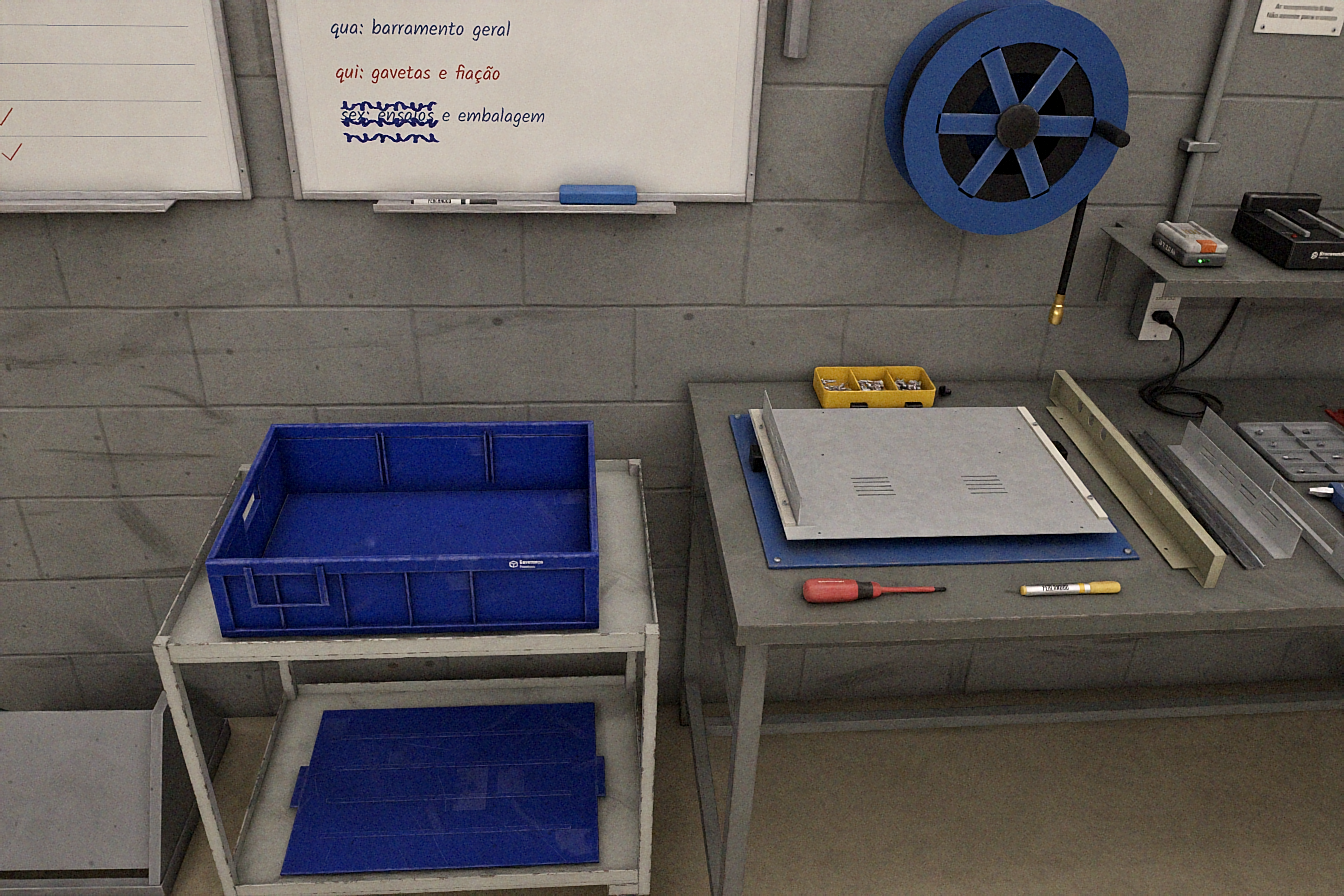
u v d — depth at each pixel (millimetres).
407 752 2094
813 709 2462
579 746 2124
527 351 1972
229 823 2125
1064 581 1518
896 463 1722
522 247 1868
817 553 1547
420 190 1789
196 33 1633
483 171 1782
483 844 1913
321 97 1699
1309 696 2333
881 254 1931
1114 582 1495
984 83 1617
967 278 1969
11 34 1610
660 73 1724
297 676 2327
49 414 1956
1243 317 2060
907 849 2131
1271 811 2239
